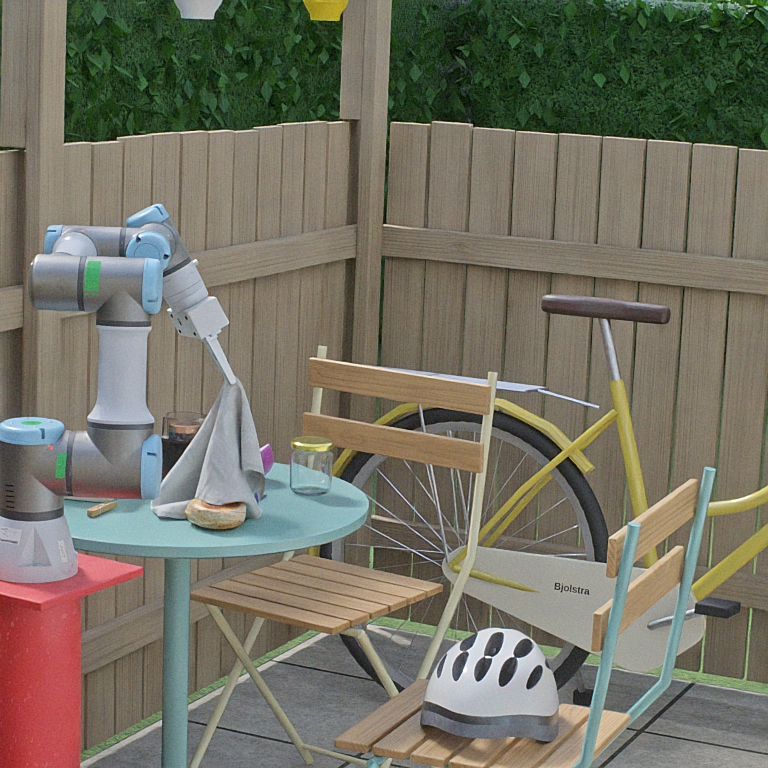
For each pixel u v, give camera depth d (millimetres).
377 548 4985
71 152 3759
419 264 4827
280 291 4546
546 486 4766
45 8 3513
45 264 2743
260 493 3176
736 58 8588
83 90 6732
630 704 4524
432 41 9120
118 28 6772
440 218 4786
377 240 4794
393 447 3858
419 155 4786
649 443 4639
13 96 3563
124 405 2754
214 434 3094
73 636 2808
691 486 3032
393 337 4884
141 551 2970
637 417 4642
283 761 4108
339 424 3921
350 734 2993
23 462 2746
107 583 2790
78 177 3789
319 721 4347
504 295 4746
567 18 8927
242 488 3087
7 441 2748
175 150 4085
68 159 3753
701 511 3053
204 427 3125
